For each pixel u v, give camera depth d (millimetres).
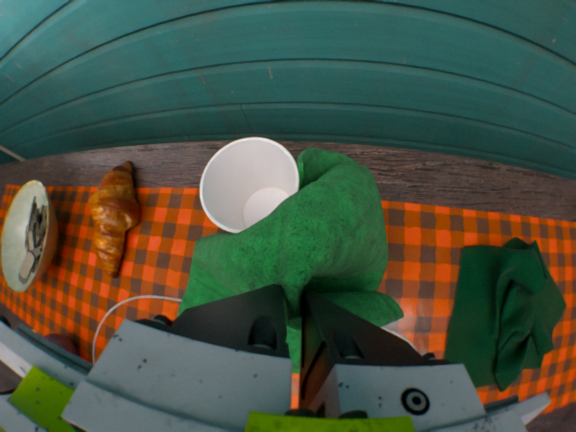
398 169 280
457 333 220
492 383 192
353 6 281
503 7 189
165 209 314
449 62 328
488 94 362
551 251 216
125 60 400
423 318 233
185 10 303
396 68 380
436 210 260
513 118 392
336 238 136
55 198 365
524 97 328
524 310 189
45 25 266
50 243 277
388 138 598
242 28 341
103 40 340
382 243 210
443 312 230
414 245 255
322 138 640
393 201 272
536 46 218
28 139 703
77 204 348
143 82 473
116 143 755
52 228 283
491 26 233
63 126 632
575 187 225
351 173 197
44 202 325
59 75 409
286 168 227
